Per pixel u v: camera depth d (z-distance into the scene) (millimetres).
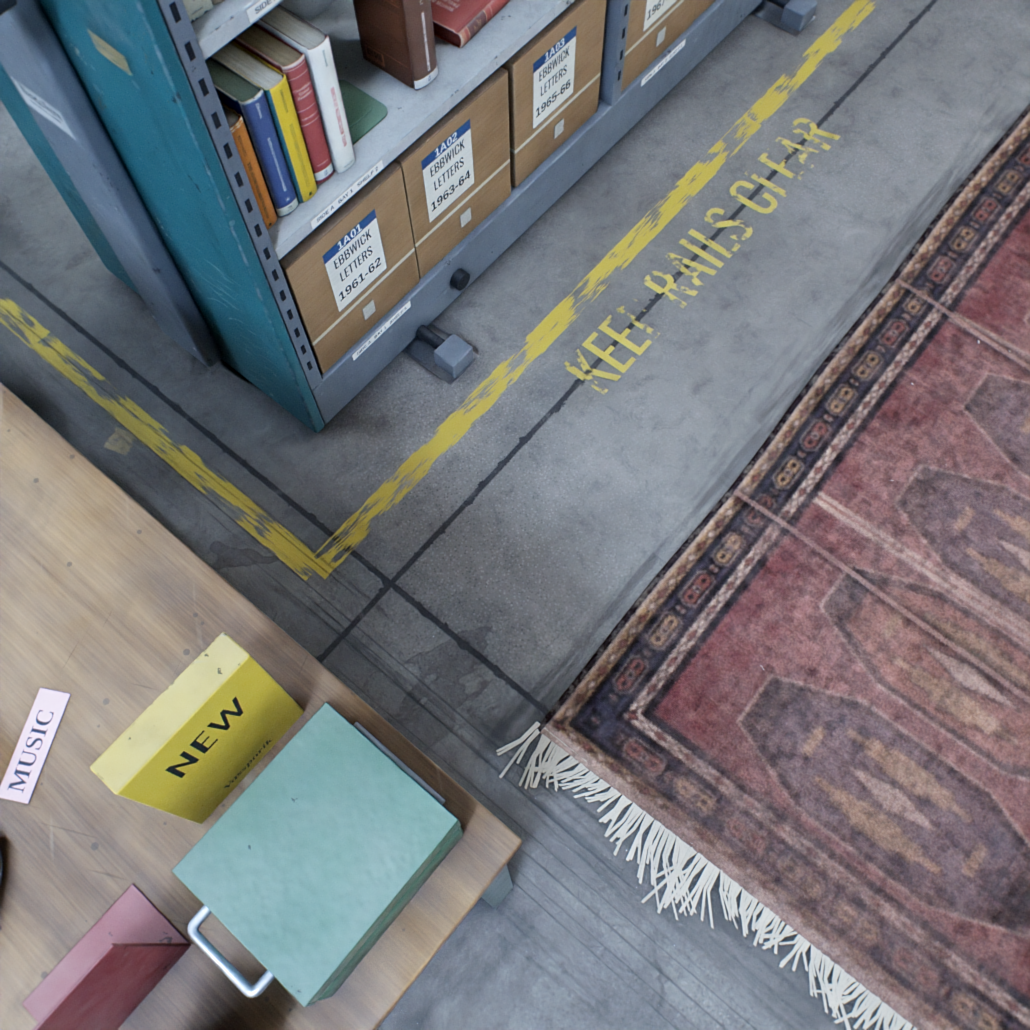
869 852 1524
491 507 1792
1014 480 1786
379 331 1799
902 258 2005
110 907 810
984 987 1442
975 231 2025
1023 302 1948
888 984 1447
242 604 920
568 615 1702
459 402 1887
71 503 969
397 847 734
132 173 1421
